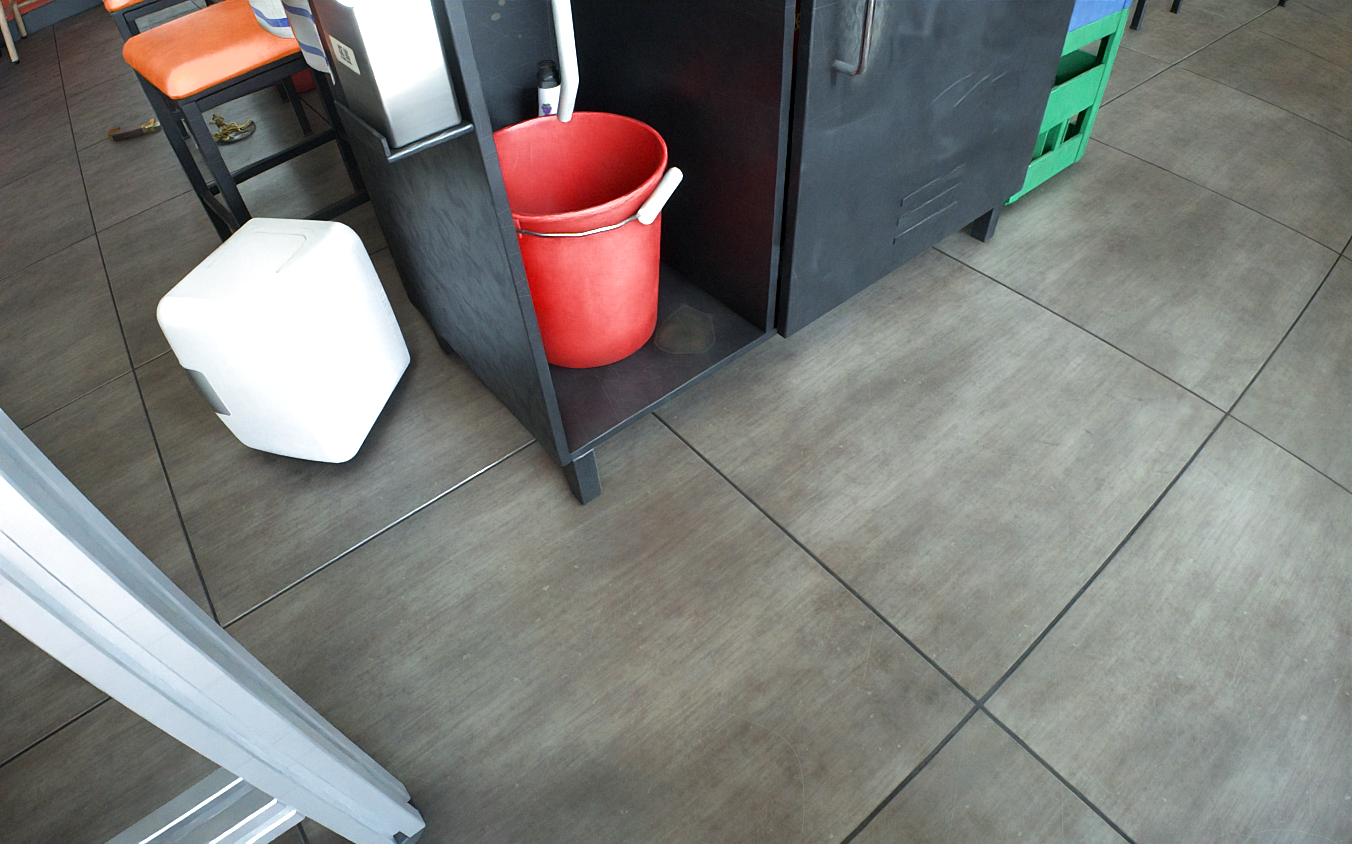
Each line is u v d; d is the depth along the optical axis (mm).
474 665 762
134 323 1232
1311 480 834
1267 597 737
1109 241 1195
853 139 781
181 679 368
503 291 663
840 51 687
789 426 960
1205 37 1843
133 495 956
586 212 720
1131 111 1525
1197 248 1170
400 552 866
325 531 895
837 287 941
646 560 836
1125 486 855
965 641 742
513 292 640
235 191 1002
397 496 925
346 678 760
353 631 798
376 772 587
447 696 741
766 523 859
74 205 1588
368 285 920
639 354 923
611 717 716
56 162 1787
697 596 800
